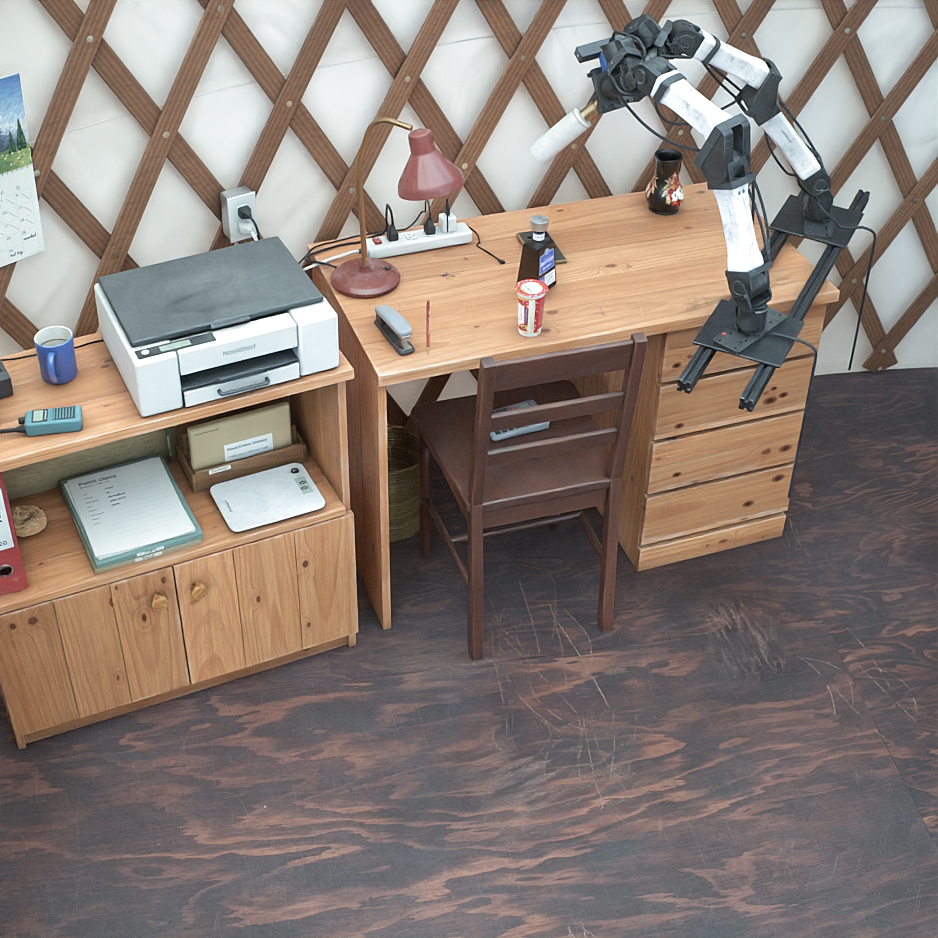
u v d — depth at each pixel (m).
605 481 3.327
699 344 3.124
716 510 3.714
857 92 3.875
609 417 3.728
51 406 2.893
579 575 3.738
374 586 3.570
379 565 3.467
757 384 3.019
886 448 4.171
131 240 3.244
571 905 2.953
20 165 2.965
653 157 3.804
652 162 3.809
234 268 3.023
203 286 2.967
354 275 3.337
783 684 3.445
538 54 3.540
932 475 4.076
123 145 3.144
